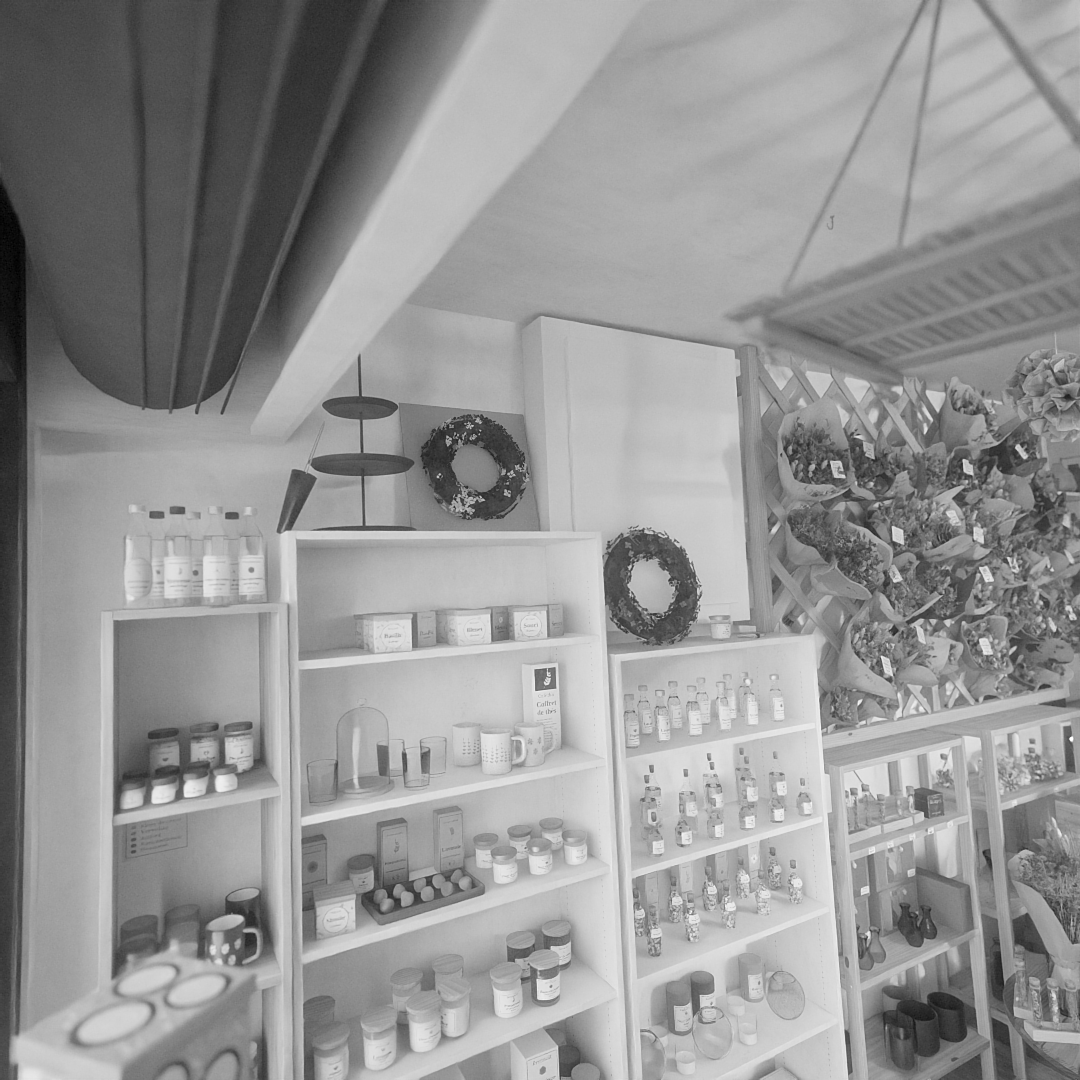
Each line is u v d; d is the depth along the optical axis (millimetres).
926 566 2585
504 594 2009
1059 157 1396
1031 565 2811
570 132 1239
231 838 1626
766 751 2388
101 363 1270
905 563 2525
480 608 1800
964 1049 2434
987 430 2704
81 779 1496
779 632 2364
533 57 506
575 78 528
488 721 1955
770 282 1901
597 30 485
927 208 1558
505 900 1652
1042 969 2455
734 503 2327
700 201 1481
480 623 1689
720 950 1957
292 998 1418
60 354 1450
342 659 1508
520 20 473
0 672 1360
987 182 1469
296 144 722
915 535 2534
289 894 1399
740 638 2195
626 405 2109
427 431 1915
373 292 882
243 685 1661
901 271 685
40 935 1446
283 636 1428
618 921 1794
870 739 2569
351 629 1788
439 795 1592
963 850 2543
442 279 1794
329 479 1795
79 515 1528
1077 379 1926
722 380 2313
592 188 1414
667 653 1938
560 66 516
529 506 2008
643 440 2132
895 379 1011
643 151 1303
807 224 1600
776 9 999
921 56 1104
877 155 1353
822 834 2195
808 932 2248
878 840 2310
